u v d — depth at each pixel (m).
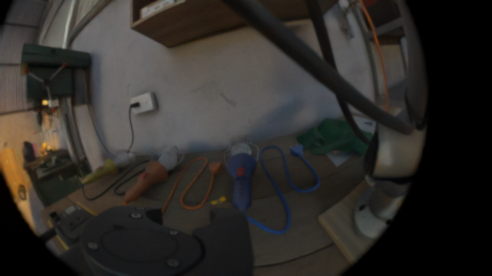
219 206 0.218
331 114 0.425
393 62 0.254
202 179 0.336
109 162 0.388
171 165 0.376
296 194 0.181
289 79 0.460
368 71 0.348
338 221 0.068
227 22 0.437
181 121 0.559
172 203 0.245
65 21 0.854
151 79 0.576
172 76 0.554
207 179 0.332
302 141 0.362
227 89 0.512
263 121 0.492
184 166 0.438
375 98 0.337
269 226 0.135
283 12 0.390
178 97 0.554
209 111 0.532
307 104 0.450
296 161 0.287
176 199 0.260
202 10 0.335
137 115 0.607
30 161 0.366
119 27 0.608
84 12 0.736
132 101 0.568
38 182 0.345
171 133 0.574
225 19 0.413
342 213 0.075
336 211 0.086
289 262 0.055
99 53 0.655
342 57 0.391
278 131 0.482
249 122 0.503
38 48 0.259
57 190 0.541
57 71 0.397
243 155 0.290
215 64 0.515
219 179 0.320
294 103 0.462
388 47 0.260
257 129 0.499
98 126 0.694
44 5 1.307
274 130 0.485
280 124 0.479
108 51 0.634
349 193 0.098
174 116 0.564
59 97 0.455
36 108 0.279
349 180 0.130
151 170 0.321
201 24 0.418
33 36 1.285
